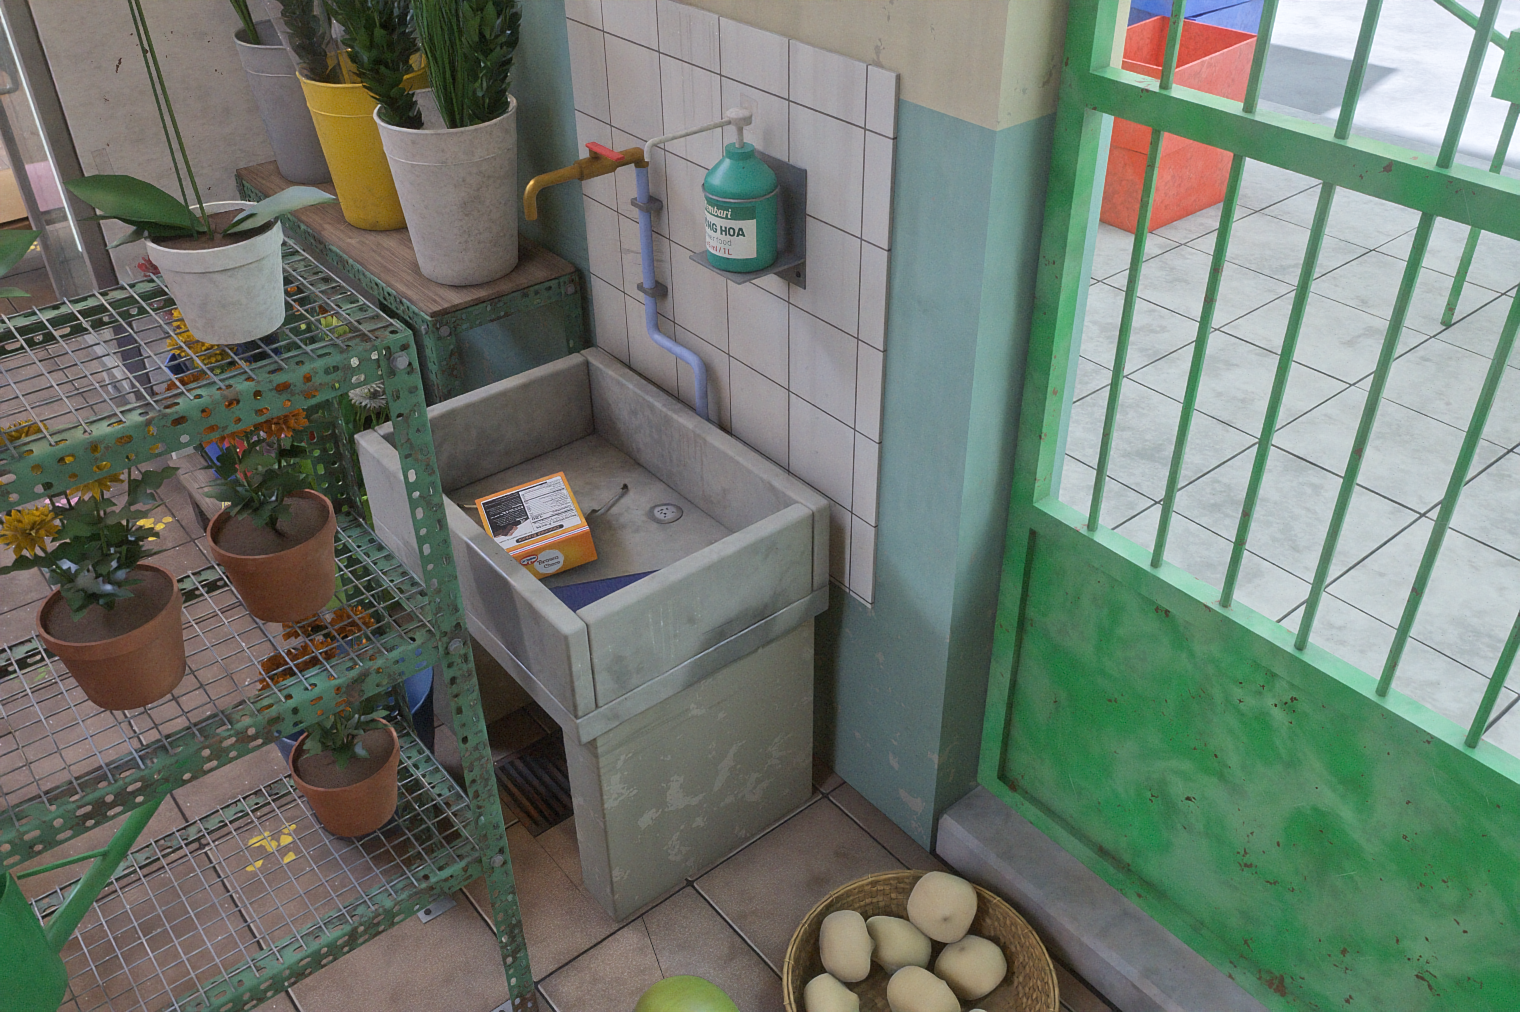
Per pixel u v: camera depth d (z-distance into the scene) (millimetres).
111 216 1214
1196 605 1642
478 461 2263
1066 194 1559
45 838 1286
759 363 2034
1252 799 1714
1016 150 1525
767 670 2046
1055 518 1785
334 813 1692
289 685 1428
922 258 1664
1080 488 2915
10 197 4063
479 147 2143
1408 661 2434
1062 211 1574
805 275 1855
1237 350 3438
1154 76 3788
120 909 2124
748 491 2055
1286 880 1721
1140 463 2998
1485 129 5088
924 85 1548
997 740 2084
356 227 2511
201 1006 1975
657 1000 1777
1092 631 1836
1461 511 2829
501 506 2109
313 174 2686
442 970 2022
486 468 2281
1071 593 1841
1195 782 1787
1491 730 2287
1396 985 1639
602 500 2232
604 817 1947
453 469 2236
